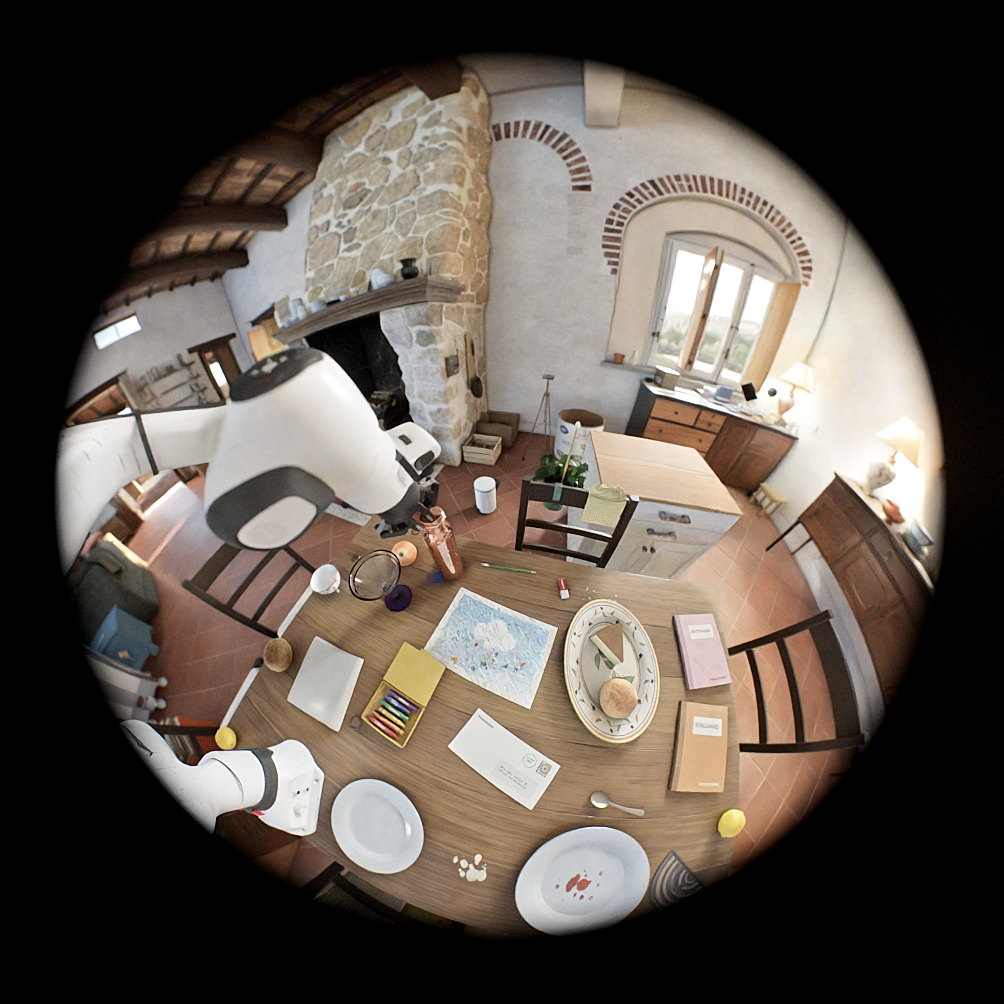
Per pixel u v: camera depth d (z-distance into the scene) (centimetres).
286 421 10.1
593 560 84.6
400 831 16.4
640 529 96.4
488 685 41.4
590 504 69.3
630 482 91.0
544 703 38.1
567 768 27.4
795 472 134.5
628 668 41.2
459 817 20.3
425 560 67.2
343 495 18.8
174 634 71.7
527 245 147.3
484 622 52.9
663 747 26.9
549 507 83.0
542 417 274.9
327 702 34.3
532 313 193.9
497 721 35.6
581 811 20.2
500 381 257.7
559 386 241.0
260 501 10.8
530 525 83.4
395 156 65.9
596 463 105.4
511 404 275.1
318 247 115.5
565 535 165.1
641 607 53.1
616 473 96.0
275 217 113.2
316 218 98.7
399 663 42.8
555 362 223.5
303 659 41.0
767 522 158.9
